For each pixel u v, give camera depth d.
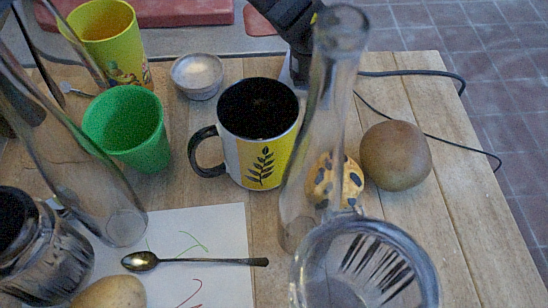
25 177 0.486
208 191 0.480
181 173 0.493
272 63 0.604
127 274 0.384
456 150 0.520
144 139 0.503
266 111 0.469
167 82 0.579
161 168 0.486
